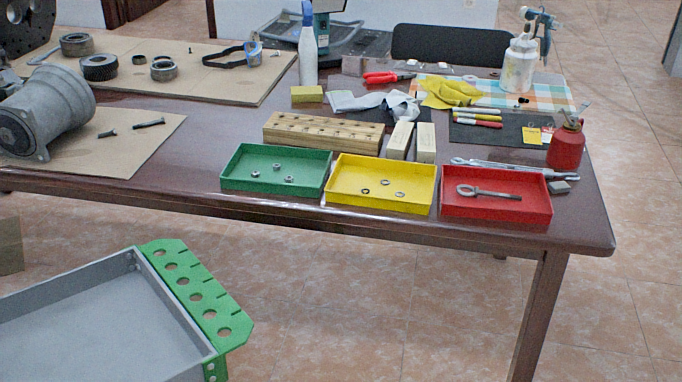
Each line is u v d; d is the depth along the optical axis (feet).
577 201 4.474
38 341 3.358
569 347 6.510
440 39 7.406
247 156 4.944
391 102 5.468
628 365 6.313
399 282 7.349
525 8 5.774
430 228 4.229
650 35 15.472
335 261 7.666
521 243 4.146
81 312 3.551
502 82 6.143
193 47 7.013
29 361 3.238
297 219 4.732
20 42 6.640
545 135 5.320
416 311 6.935
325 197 4.406
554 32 15.553
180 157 4.933
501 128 5.412
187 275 3.591
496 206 4.384
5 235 7.996
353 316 6.852
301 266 7.574
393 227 4.288
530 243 4.132
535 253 4.462
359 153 5.023
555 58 13.952
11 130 4.618
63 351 3.300
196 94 5.896
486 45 7.326
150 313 3.553
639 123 11.150
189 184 4.590
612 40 15.092
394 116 5.473
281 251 7.820
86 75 6.110
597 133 10.781
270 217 4.775
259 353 6.373
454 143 5.209
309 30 5.910
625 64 13.697
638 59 13.983
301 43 5.973
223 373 3.148
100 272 3.715
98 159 4.861
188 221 8.344
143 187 4.564
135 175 4.687
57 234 8.052
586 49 14.502
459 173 4.717
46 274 7.375
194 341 3.329
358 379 6.106
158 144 5.087
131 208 8.588
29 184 5.098
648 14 17.042
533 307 4.693
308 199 4.441
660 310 7.011
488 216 4.249
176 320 3.506
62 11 15.189
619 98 12.092
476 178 4.708
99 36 7.289
